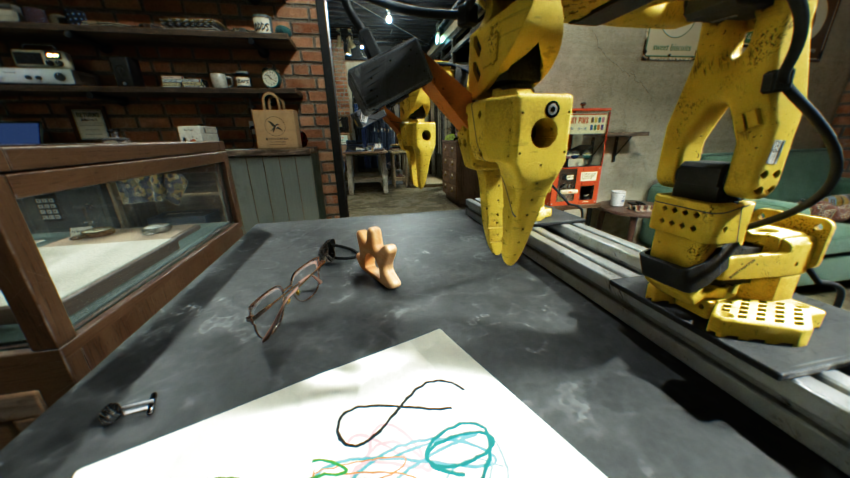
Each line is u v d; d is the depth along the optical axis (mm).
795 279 259
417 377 272
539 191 171
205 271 502
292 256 557
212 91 1805
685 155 244
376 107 173
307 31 2014
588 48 1904
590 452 206
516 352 301
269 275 482
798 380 209
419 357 296
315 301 403
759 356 223
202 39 1779
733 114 207
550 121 160
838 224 1749
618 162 2186
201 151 607
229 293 429
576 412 236
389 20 4063
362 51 7060
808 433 205
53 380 314
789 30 183
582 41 1884
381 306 387
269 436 222
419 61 170
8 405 310
